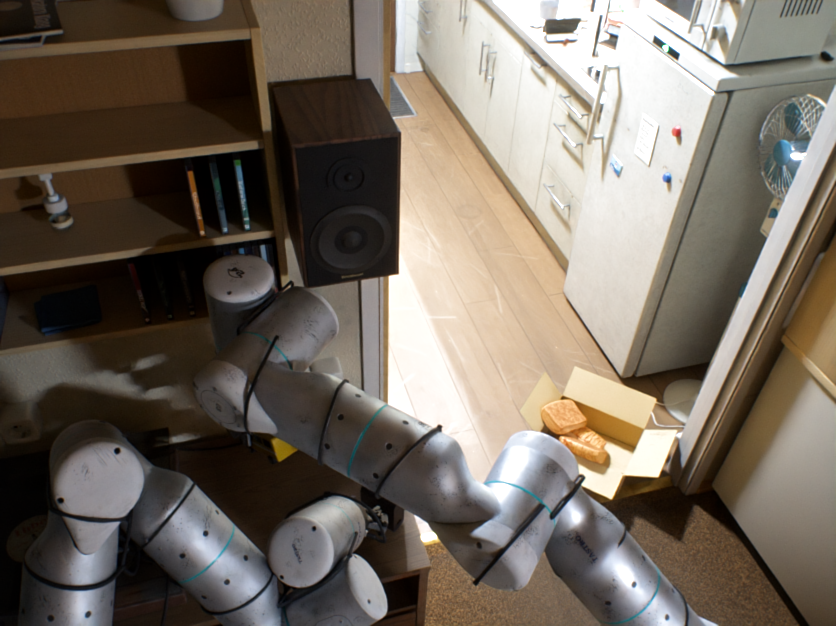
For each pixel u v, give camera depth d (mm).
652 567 911
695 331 2727
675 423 2692
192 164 1054
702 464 2339
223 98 1120
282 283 1205
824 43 2191
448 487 837
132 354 1418
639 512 2405
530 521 825
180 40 908
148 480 950
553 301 3194
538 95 3174
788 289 1840
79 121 1056
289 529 1010
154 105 1098
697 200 2273
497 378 2844
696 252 2433
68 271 1252
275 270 1192
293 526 1010
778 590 2195
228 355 923
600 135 2627
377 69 1157
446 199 3783
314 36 1104
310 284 1141
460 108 4187
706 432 2272
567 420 2510
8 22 879
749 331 1991
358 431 864
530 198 3443
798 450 1983
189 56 1069
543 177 3265
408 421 880
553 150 3123
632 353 2712
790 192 1767
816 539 1974
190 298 1183
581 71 2805
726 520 2389
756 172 2261
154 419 1552
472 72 3903
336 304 1475
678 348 2769
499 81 3567
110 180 1163
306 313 990
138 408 1518
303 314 988
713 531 2358
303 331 977
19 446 1498
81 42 879
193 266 1310
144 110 1086
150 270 1296
